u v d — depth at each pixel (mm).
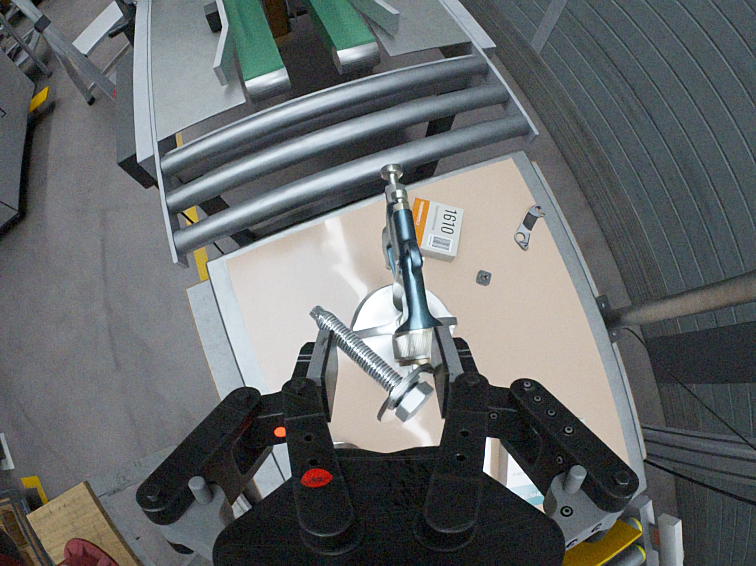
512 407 116
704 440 461
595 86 1097
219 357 562
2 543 194
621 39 859
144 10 612
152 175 580
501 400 120
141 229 1364
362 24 584
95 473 1150
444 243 468
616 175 1203
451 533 64
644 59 815
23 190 1394
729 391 853
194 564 889
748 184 626
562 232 512
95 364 1247
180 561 1095
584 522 72
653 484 1199
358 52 580
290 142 531
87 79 1538
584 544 438
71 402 1206
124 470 638
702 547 920
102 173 1413
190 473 85
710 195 792
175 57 571
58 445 1158
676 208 962
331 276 489
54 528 453
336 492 75
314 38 1573
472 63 574
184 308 1308
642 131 981
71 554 431
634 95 940
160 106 547
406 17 597
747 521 658
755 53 407
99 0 1721
